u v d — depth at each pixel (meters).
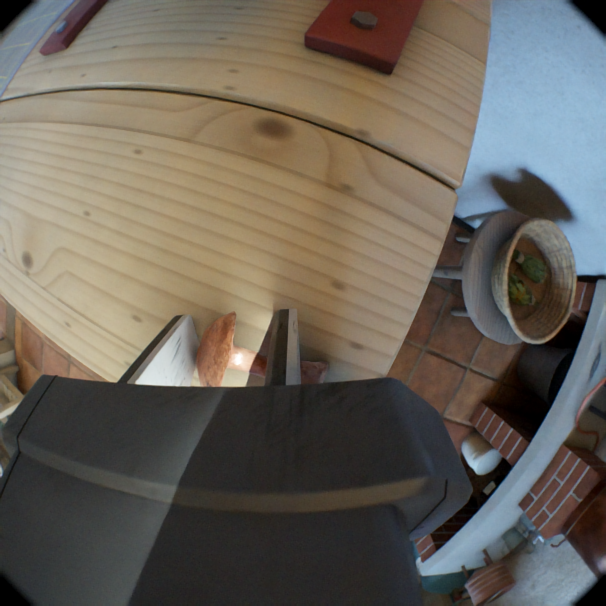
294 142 0.112
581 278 0.672
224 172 0.114
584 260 0.561
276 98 0.109
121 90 0.106
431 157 0.111
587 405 0.550
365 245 0.118
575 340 0.975
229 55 0.104
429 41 0.099
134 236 0.119
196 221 0.118
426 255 0.118
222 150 0.113
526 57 0.173
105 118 0.109
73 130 0.109
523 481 0.590
